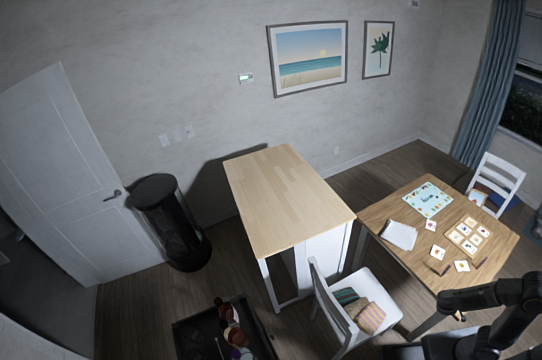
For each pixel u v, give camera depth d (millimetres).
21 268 2095
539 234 1745
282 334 1562
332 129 2606
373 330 1106
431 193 1541
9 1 650
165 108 1663
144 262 2060
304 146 2556
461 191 2360
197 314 966
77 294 1859
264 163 1715
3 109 849
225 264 2120
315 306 1437
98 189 1478
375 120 2865
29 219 1307
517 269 1552
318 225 1188
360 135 2888
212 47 1570
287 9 1632
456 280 1003
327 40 1931
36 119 1012
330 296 885
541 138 2782
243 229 2458
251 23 1587
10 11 694
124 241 1825
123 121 1550
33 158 1110
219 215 2523
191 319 965
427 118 3313
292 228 1191
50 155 1170
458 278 1008
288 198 1380
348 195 2706
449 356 708
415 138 3569
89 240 1650
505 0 1449
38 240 1426
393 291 1710
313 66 2029
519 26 1479
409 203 1494
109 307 1767
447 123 3001
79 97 1288
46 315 1618
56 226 1438
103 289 1924
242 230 2448
